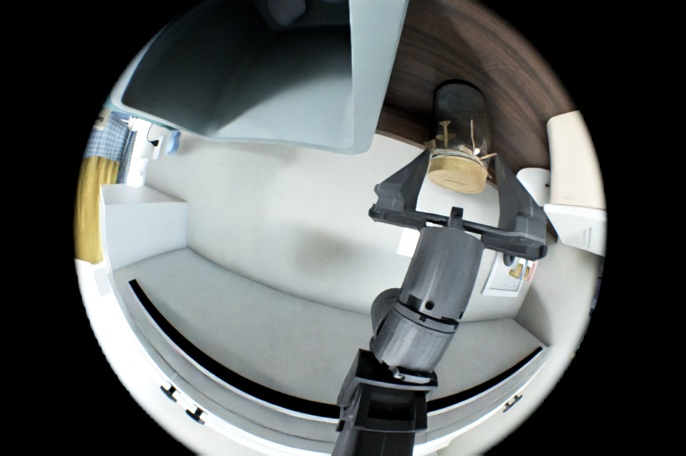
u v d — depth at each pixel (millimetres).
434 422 75
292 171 335
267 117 98
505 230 76
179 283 224
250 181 342
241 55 75
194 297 218
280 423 76
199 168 343
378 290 359
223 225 359
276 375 150
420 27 52
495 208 317
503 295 335
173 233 312
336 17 61
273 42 81
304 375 165
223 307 239
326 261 356
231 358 145
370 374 88
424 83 138
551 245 251
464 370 171
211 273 323
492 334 275
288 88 93
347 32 75
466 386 127
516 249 69
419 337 74
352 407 65
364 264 353
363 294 362
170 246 303
